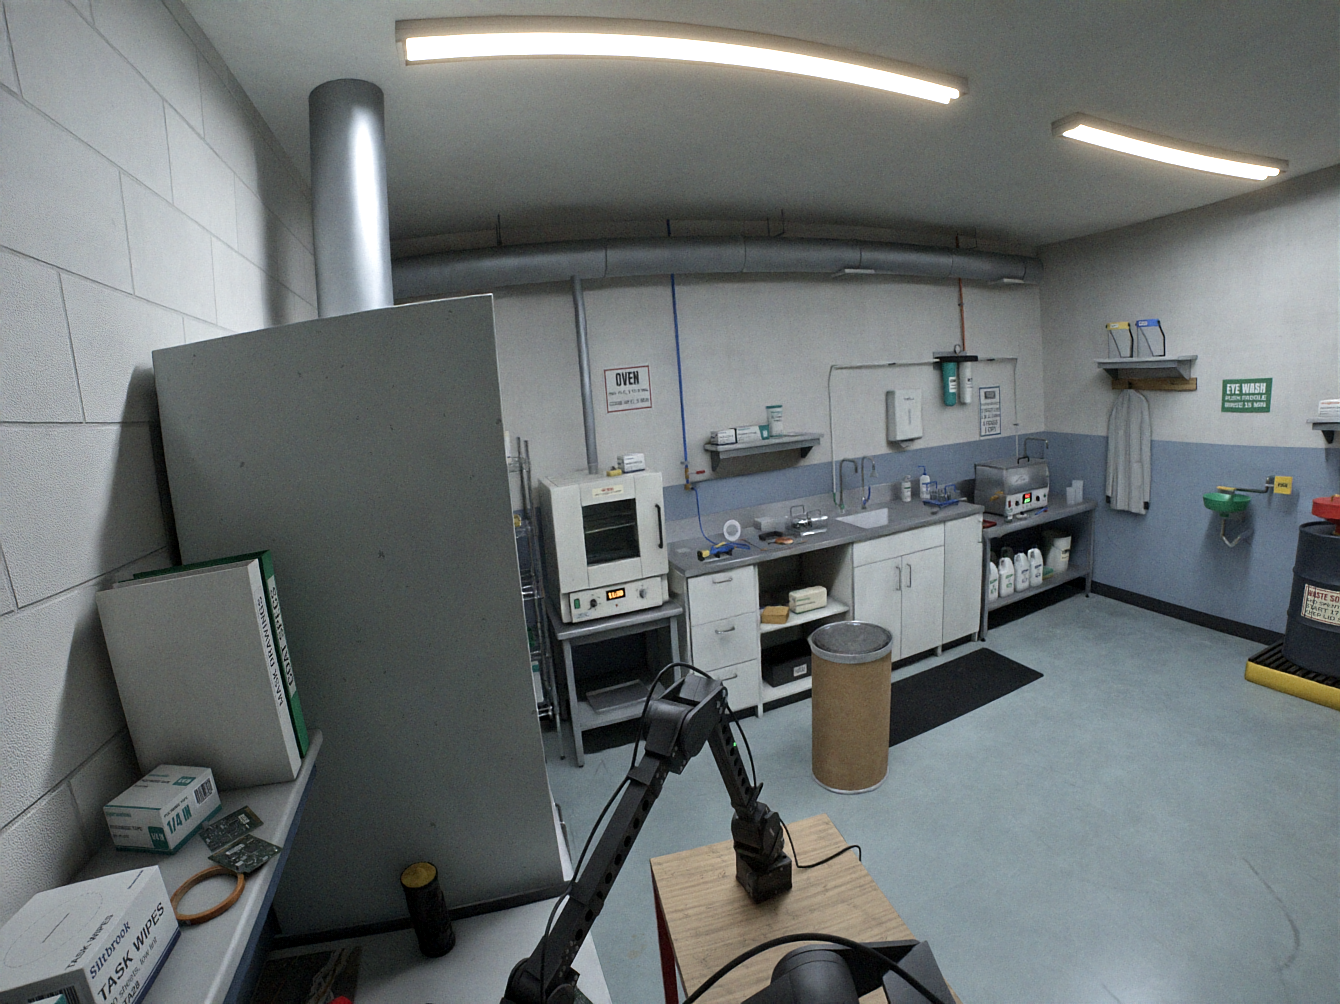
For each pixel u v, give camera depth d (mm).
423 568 1113
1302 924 1654
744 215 3842
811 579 4294
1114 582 4519
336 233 1617
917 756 3089
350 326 1016
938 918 2034
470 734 1180
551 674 3429
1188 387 3680
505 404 3663
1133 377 4130
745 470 4208
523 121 2123
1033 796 2559
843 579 3895
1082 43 1623
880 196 3486
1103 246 4192
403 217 2955
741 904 1184
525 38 1487
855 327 4341
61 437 687
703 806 2971
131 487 852
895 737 3285
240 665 780
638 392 3901
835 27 1619
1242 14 1498
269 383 981
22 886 543
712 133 2453
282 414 996
